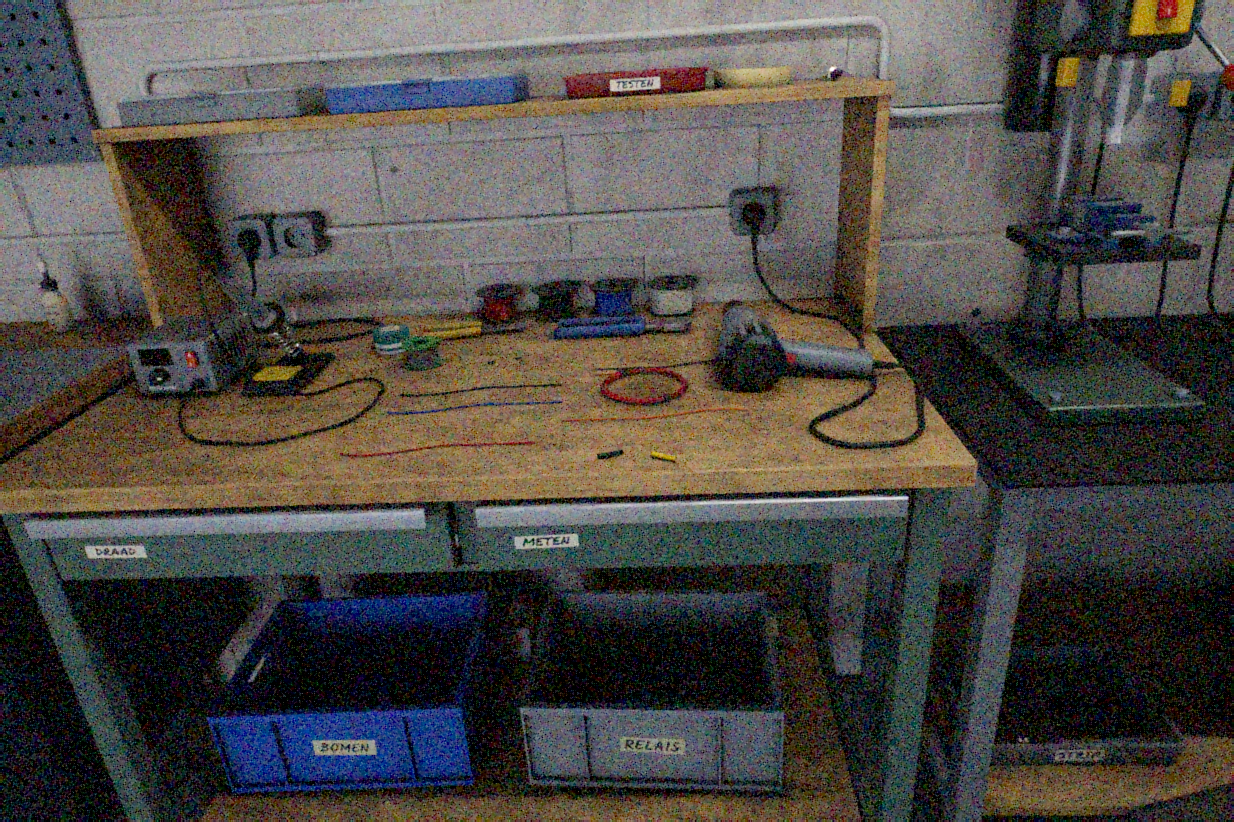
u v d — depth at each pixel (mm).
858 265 1247
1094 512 1586
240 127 1157
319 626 1540
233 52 1324
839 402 1013
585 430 982
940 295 1429
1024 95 1203
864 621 1688
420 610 1522
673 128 1344
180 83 1348
